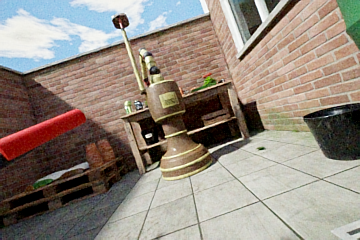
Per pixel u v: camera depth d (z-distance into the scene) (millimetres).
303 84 1371
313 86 1284
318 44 1133
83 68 2717
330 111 985
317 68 1202
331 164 828
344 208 537
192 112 2708
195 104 2656
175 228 738
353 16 493
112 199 1466
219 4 2330
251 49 1931
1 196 1868
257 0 1647
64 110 2681
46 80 2702
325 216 531
